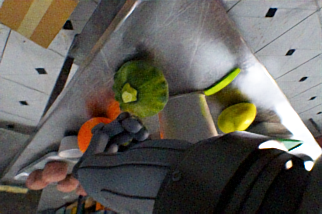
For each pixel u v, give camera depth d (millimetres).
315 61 1484
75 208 4068
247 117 313
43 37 795
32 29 762
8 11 698
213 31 227
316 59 1467
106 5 756
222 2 1026
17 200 1332
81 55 931
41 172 483
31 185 463
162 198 54
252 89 327
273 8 1088
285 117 424
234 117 308
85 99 298
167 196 53
